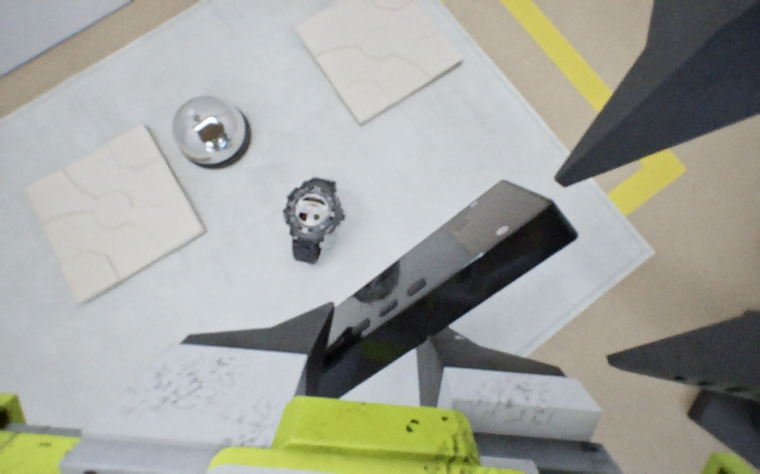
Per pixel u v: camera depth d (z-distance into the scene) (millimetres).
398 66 397
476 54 410
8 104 398
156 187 372
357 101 388
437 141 392
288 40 410
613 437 343
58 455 68
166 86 402
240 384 77
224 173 385
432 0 422
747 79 84
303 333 106
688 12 85
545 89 404
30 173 384
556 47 413
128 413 67
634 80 96
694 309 364
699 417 334
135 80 403
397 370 351
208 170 385
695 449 342
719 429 331
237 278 366
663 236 377
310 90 402
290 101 399
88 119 393
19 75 404
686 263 372
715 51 80
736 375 57
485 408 80
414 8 409
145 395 71
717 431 331
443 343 109
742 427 331
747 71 83
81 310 360
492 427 81
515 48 413
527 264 106
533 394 83
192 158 361
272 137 392
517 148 391
